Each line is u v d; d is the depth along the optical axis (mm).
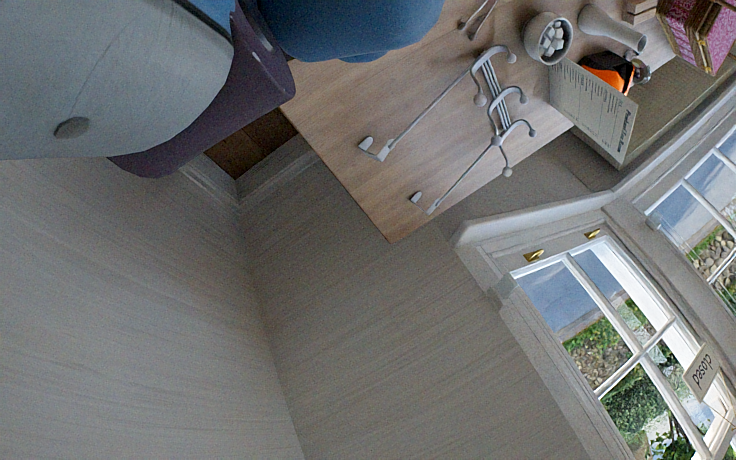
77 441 286
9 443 199
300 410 762
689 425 530
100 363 398
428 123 543
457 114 551
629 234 974
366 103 470
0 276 297
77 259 456
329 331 839
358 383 741
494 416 588
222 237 1012
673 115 993
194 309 697
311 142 484
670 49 622
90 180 573
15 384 249
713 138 1001
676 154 1034
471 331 695
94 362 388
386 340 766
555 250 891
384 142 538
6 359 254
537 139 689
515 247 848
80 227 495
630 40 403
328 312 867
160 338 551
